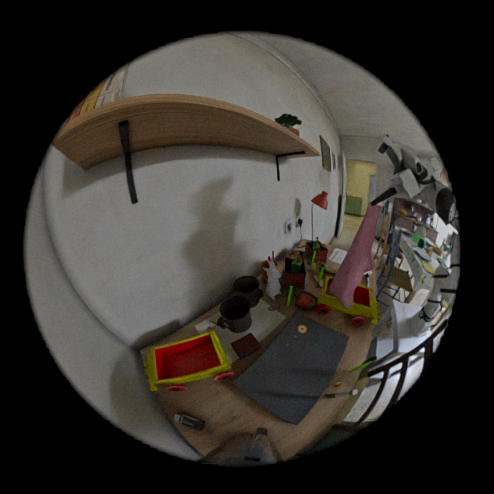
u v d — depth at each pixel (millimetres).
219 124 198
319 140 917
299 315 403
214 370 214
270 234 677
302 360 256
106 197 183
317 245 634
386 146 107
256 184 509
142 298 312
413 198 884
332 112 995
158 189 276
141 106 63
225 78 204
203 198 376
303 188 829
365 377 205
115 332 240
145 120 100
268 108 400
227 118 176
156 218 297
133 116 74
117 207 213
